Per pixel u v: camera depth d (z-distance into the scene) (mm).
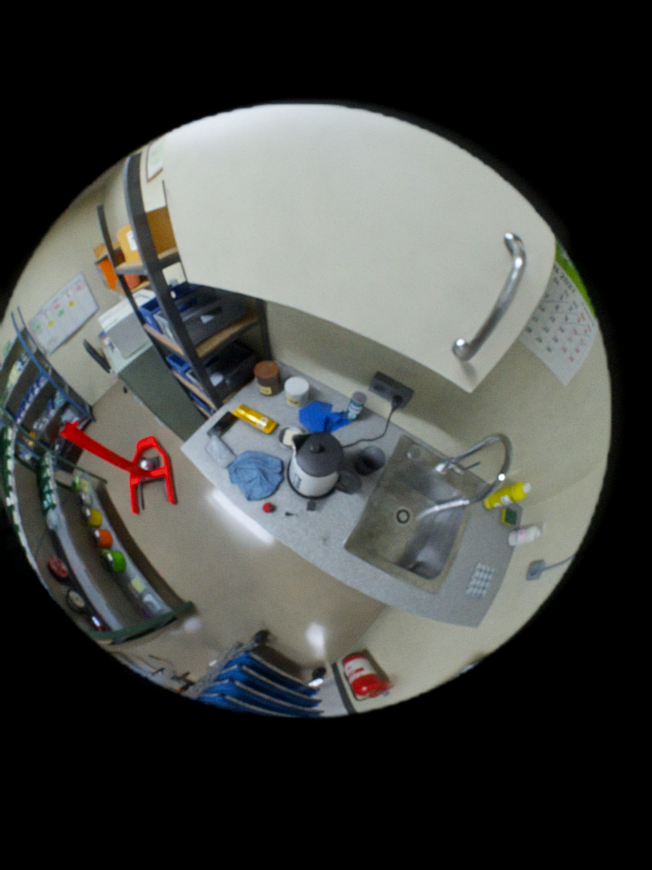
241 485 587
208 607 907
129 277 866
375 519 695
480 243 81
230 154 96
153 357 930
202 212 199
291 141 71
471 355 129
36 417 1039
